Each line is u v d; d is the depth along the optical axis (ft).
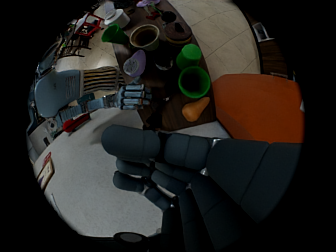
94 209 0.244
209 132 0.921
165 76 0.872
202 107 0.853
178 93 0.956
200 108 0.847
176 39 0.459
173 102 1.023
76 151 0.944
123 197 0.470
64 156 0.721
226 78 2.446
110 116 2.641
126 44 0.660
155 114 1.124
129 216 0.302
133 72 0.715
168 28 0.390
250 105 0.885
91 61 3.251
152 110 1.119
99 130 1.702
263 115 0.569
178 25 0.331
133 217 0.297
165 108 1.079
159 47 0.684
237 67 2.585
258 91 0.802
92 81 1.288
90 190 0.421
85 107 1.178
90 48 2.478
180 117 1.111
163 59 0.551
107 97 1.003
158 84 0.933
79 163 0.714
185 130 1.158
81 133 1.646
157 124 1.082
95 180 0.561
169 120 1.158
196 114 0.842
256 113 0.707
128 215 0.310
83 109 1.159
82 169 0.637
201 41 2.390
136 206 0.395
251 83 1.078
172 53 0.712
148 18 0.400
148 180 0.188
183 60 0.555
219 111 1.175
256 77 0.965
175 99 0.999
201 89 0.673
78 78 0.851
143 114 1.170
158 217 0.297
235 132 0.665
